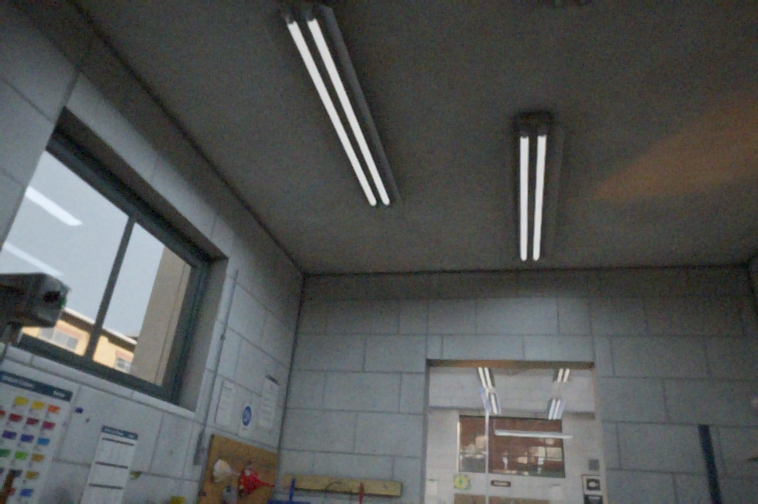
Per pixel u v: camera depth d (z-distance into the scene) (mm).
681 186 2579
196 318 2767
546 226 2906
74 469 1837
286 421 3460
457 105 2203
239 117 2380
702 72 1949
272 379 3336
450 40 1910
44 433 1722
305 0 1753
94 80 1979
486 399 7789
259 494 3077
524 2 1749
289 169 2713
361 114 2225
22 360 1656
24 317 1272
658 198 2685
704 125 2193
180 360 2631
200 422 2575
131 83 2177
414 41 1926
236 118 2388
